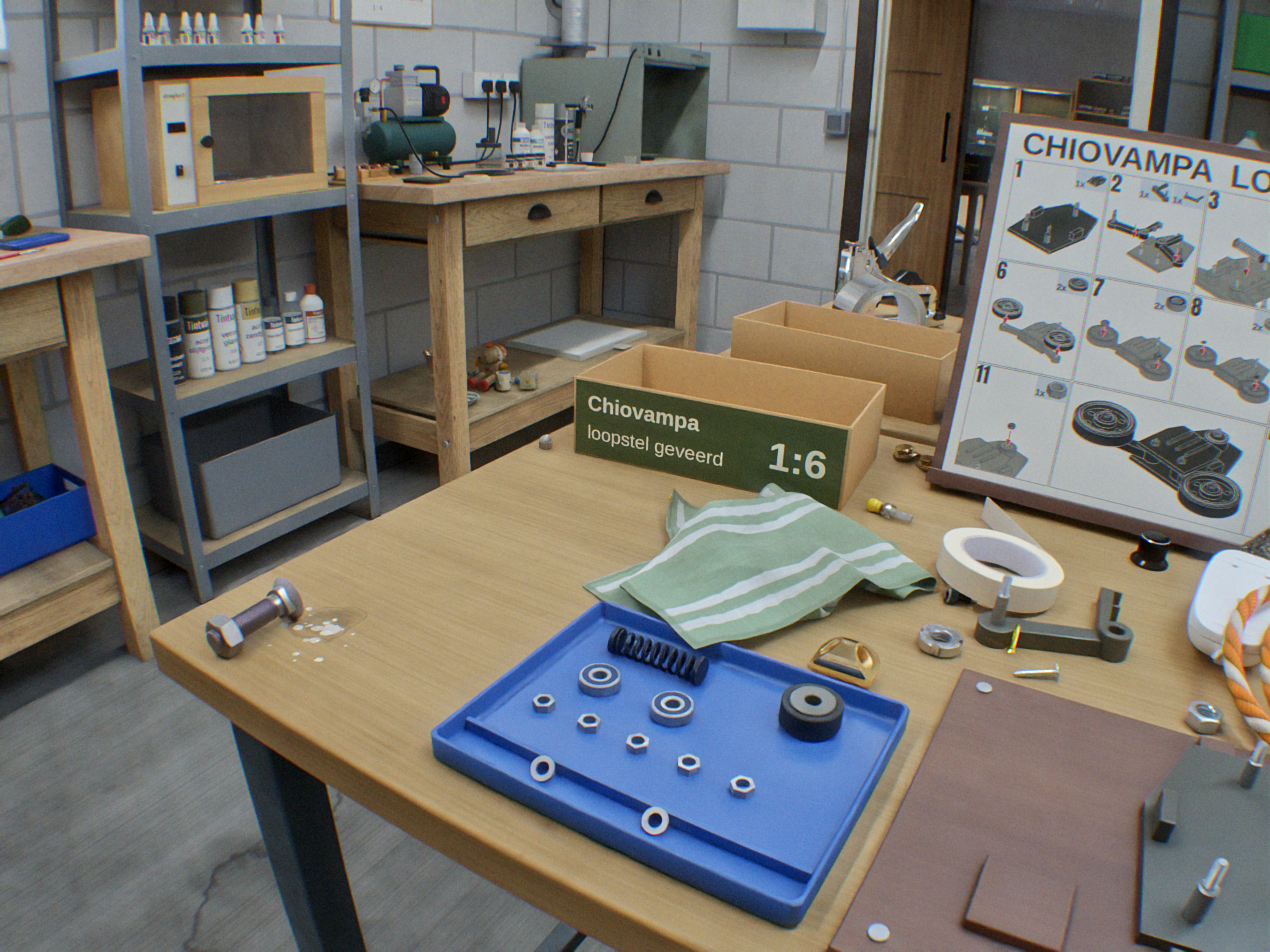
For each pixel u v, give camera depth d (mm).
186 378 1870
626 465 746
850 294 1037
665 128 3290
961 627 528
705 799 384
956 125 4275
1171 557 619
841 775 400
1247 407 601
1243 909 299
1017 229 683
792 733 424
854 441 666
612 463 749
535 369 2866
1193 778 376
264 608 486
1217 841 336
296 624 504
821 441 662
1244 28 1995
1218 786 369
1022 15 8248
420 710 439
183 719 1568
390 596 539
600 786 383
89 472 1554
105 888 1172
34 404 1734
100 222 1673
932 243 4559
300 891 574
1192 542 614
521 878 358
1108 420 655
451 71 2724
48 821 1277
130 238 1438
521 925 1205
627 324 3473
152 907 1155
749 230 3382
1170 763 395
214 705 465
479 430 2481
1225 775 376
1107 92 8087
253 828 1334
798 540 564
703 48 3212
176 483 1816
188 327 1851
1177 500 630
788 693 436
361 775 398
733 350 978
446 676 467
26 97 1609
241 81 1706
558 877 345
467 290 3080
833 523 598
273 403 2365
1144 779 386
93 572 1583
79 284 1417
